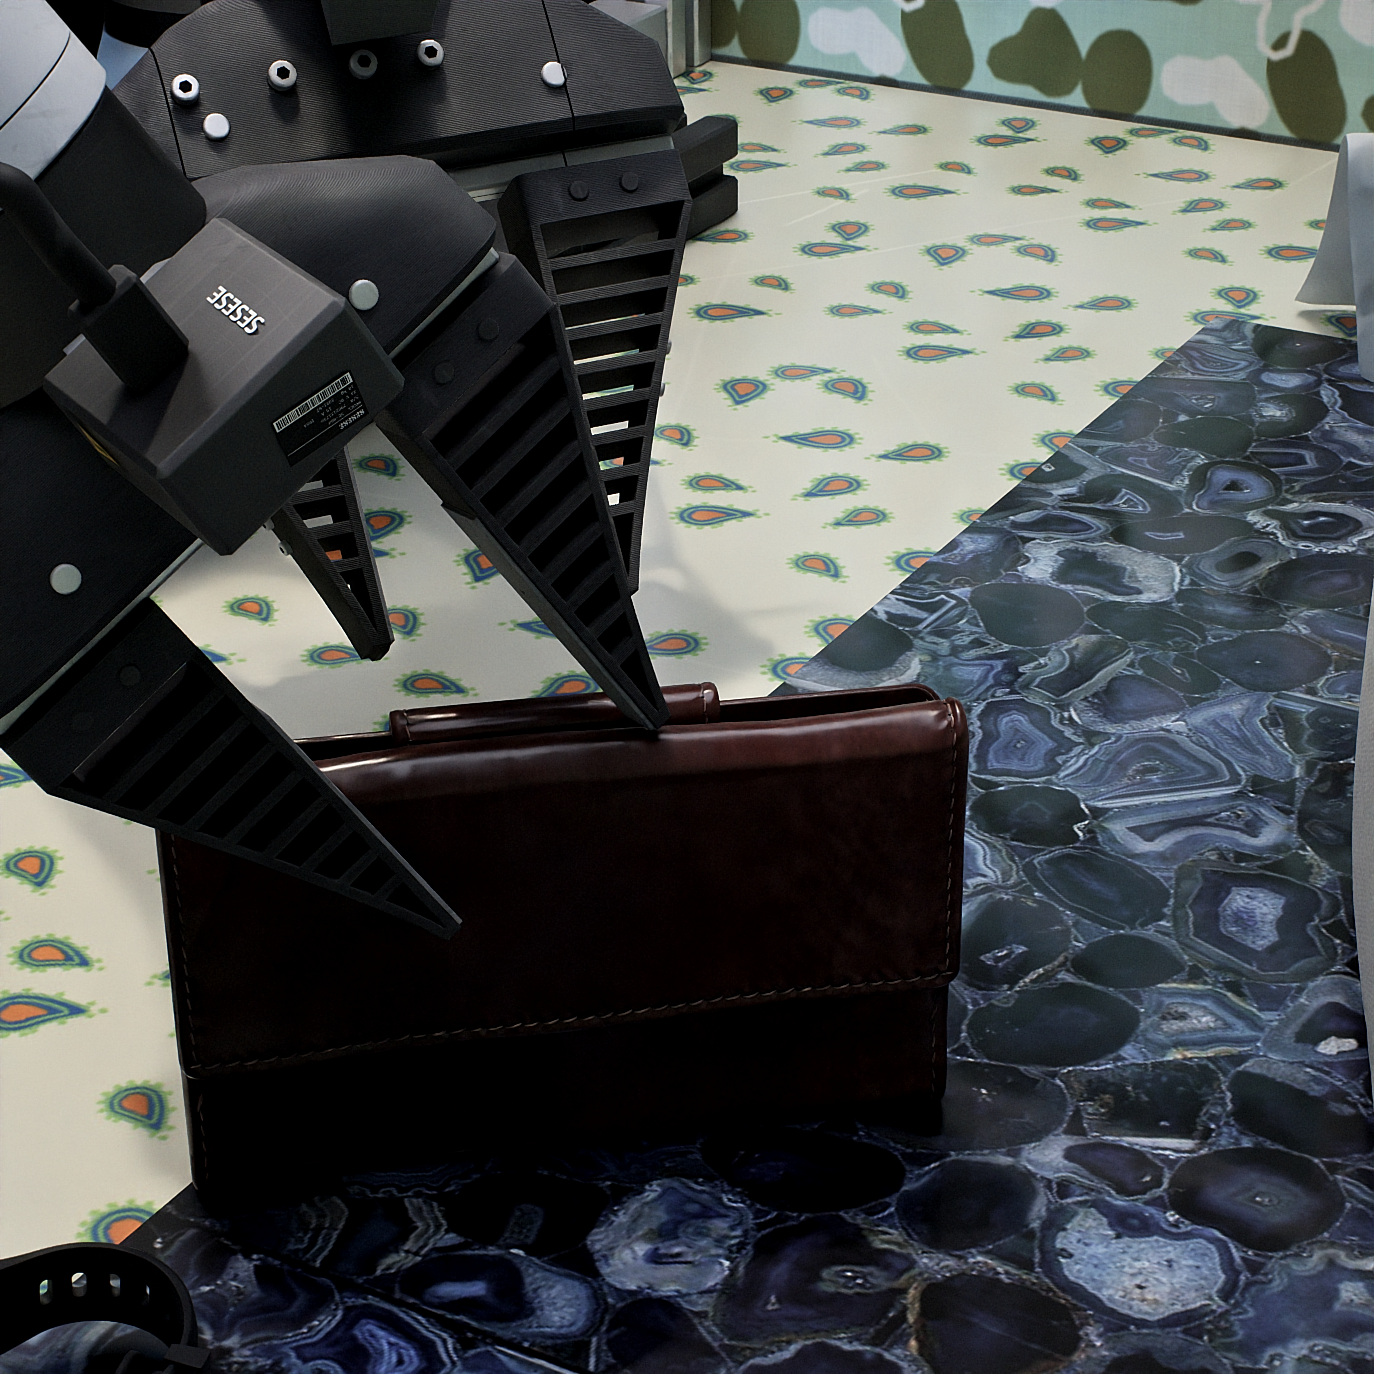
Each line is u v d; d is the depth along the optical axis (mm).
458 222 571
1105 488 1003
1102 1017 723
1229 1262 639
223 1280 637
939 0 1398
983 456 1030
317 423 488
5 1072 708
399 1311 628
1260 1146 676
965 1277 636
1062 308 1159
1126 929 758
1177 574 943
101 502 551
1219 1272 636
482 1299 631
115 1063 711
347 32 643
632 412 677
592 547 615
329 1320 625
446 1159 674
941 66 1411
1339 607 921
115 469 514
